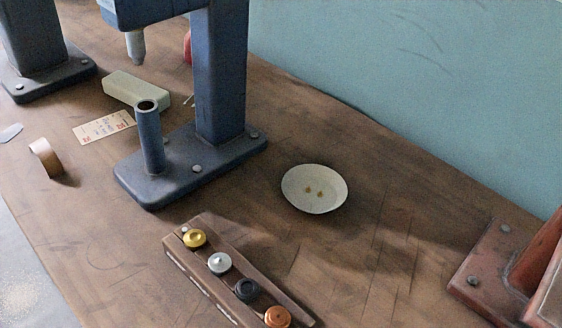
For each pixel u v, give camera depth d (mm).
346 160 619
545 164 516
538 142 510
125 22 374
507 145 546
